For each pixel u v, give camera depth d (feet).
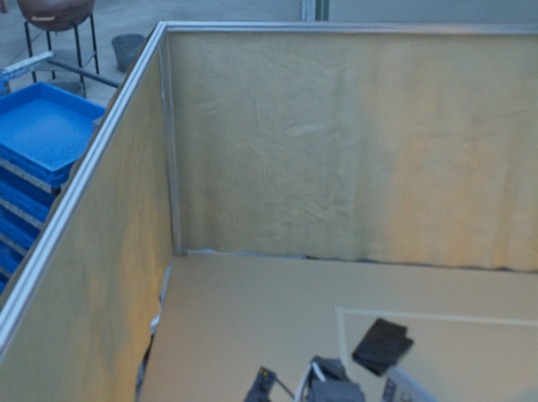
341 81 5.421
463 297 5.636
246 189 6.025
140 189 4.982
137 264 4.901
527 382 4.830
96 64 17.263
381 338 5.209
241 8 22.319
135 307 4.937
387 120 5.504
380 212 5.888
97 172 3.807
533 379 4.851
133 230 4.750
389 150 5.607
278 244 6.186
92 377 3.739
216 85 5.592
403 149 5.570
